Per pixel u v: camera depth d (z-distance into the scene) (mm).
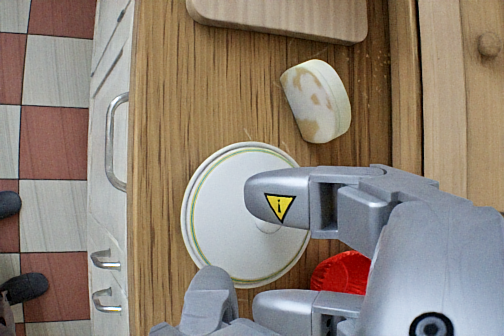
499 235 87
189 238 303
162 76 356
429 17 428
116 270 593
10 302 989
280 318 178
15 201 1034
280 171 172
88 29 1147
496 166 408
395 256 89
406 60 449
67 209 1118
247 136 392
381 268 88
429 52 428
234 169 310
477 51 412
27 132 1071
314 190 159
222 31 381
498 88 409
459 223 95
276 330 180
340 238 151
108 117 447
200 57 371
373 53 465
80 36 1137
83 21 1140
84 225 1139
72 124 1128
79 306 1124
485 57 411
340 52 443
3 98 1041
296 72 378
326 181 156
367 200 134
